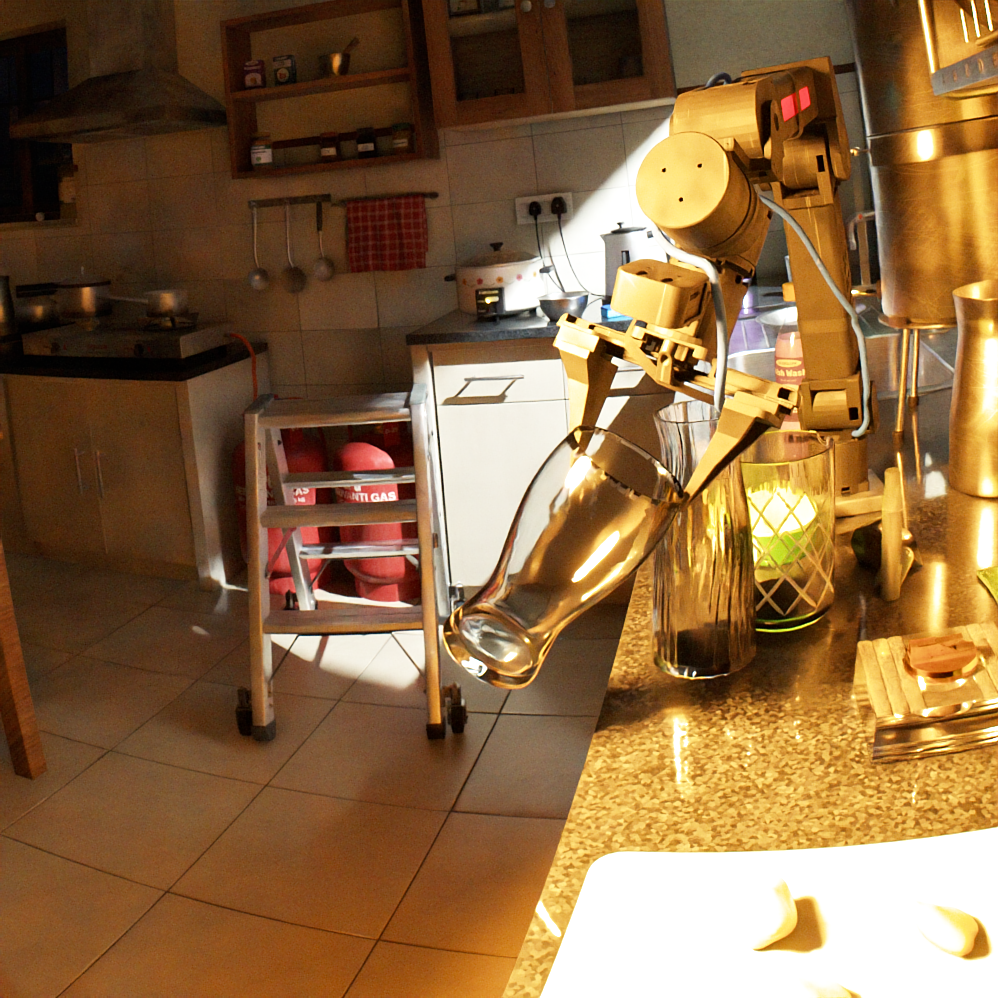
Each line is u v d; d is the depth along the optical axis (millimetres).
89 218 3701
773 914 267
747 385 535
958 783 346
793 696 499
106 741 1782
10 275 3836
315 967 1016
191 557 2781
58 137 3354
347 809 1491
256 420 2114
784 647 571
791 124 684
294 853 1346
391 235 3172
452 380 2533
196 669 2176
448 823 1410
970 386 772
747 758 441
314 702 1967
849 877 295
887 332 1585
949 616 538
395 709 1902
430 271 3153
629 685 568
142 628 2454
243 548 2758
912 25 987
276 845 1375
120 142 3677
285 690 2040
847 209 2656
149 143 3624
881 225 1046
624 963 278
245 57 3439
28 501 3047
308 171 3153
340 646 2283
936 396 1113
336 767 1658
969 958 208
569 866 373
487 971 972
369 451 2650
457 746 1701
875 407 815
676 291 493
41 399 3057
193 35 3605
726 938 279
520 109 2793
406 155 3028
